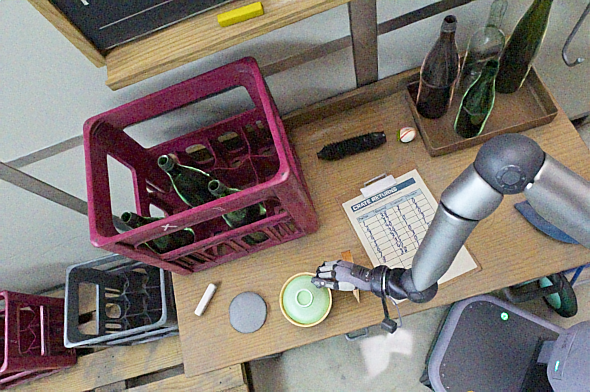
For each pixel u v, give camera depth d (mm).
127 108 833
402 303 903
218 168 974
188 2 696
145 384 1625
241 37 697
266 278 998
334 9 815
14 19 662
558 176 537
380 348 1611
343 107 1103
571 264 859
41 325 1616
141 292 1673
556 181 536
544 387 1120
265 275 1001
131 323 1617
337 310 932
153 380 1767
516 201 931
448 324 1373
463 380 1298
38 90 809
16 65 743
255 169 979
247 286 1001
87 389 1671
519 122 992
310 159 1090
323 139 1103
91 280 1591
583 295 1521
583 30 1106
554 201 543
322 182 1058
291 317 883
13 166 1007
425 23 921
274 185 690
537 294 933
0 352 1707
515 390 1257
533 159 532
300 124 1126
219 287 1017
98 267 1818
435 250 666
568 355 621
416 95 1083
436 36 971
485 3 911
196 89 838
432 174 999
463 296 884
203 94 858
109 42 730
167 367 1631
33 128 904
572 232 563
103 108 903
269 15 698
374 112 1098
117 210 1365
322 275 814
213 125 971
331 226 1009
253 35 700
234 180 1052
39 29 690
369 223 986
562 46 1151
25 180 1073
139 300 1717
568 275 1556
